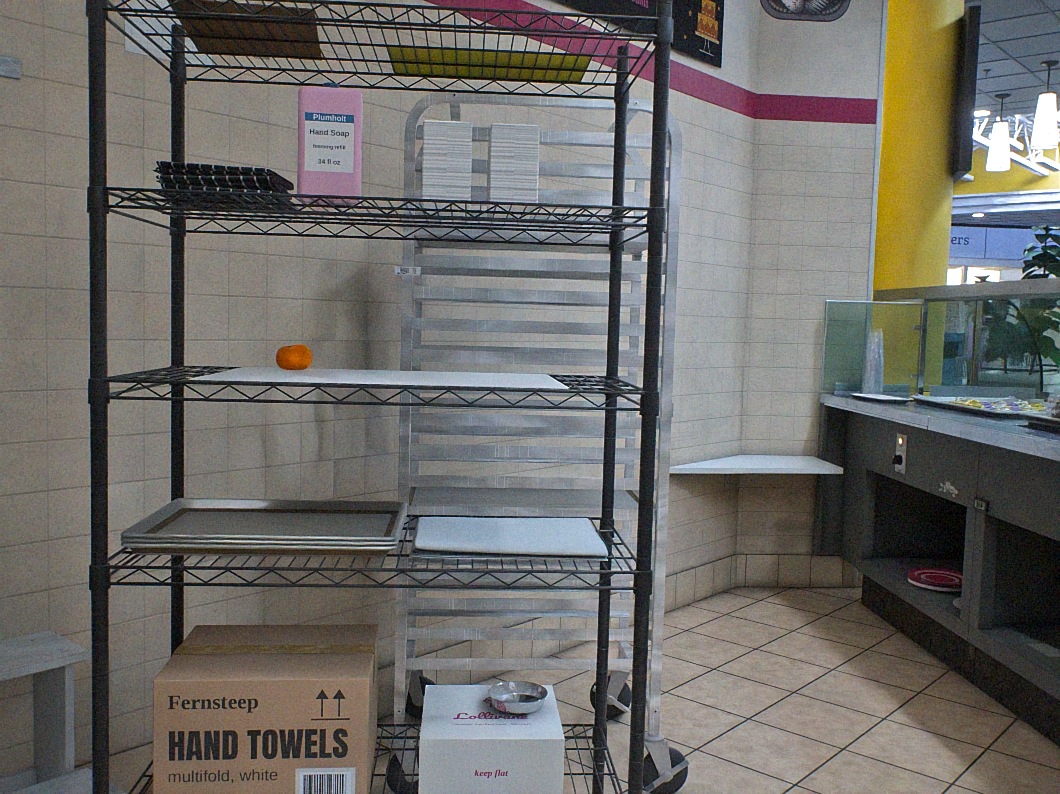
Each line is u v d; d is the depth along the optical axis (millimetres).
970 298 4402
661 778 2446
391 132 2788
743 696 3158
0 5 1996
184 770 1661
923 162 4996
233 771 1670
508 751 1716
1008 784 2594
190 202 1642
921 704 3134
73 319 2151
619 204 2003
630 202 2367
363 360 2770
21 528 2099
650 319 1597
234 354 2458
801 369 4437
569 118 3375
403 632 2384
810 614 4085
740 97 4224
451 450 2383
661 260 1595
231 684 1658
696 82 3956
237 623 2519
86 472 2197
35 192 2073
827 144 4367
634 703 1647
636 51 3636
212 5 1569
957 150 4962
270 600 2591
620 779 2560
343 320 2707
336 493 2731
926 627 3666
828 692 3214
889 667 3470
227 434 2459
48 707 2019
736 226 4278
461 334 3055
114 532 2256
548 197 2353
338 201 1647
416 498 2609
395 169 2809
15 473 2082
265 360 2527
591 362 2390
